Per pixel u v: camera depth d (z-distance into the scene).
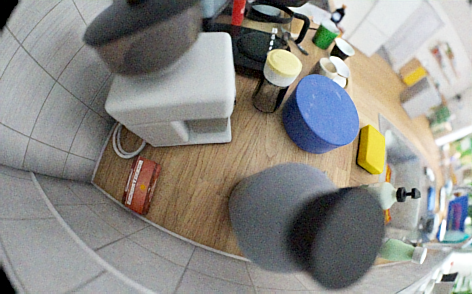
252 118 0.338
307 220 0.072
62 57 0.088
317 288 0.172
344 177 0.334
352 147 0.361
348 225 0.059
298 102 0.266
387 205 0.226
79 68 0.133
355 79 1.766
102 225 0.140
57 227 0.064
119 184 0.259
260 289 0.157
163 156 0.290
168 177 0.281
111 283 0.064
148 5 0.063
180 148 0.299
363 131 0.360
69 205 0.114
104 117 0.245
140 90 0.136
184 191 0.279
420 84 1.407
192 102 0.151
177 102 0.147
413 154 0.437
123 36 0.059
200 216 0.271
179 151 0.298
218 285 0.144
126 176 0.266
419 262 0.086
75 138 0.176
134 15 0.060
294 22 0.381
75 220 0.101
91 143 0.225
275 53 0.217
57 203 0.093
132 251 0.132
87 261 0.065
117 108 0.132
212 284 0.142
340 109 0.280
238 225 0.125
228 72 0.157
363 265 0.054
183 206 0.272
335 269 0.052
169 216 0.262
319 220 0.063
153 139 0.239
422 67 1.460
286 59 0.217
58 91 0.107
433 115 2.011
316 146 0.290
